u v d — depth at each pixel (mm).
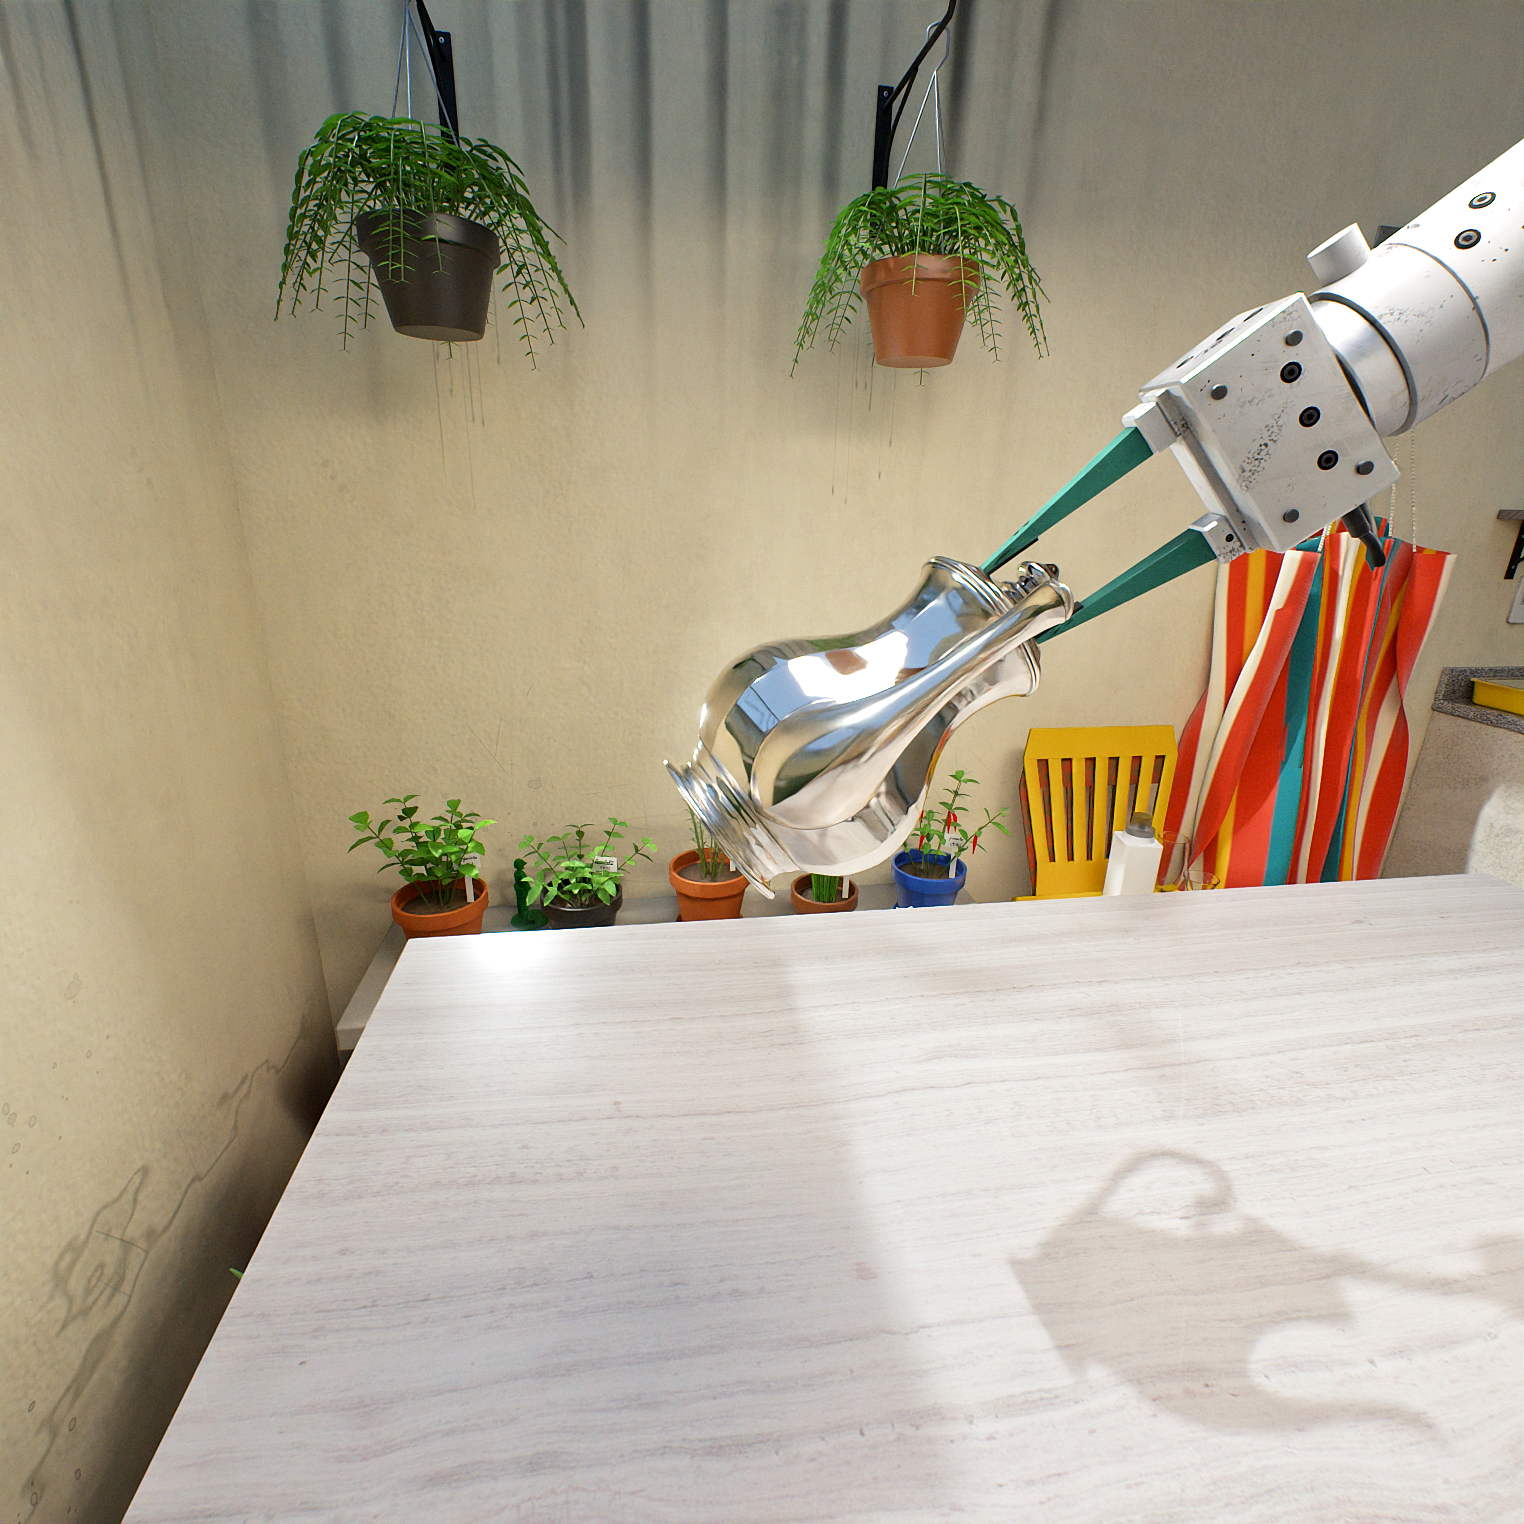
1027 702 1797
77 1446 938
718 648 1633
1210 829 1856
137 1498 431
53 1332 906
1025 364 1555
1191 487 1697
